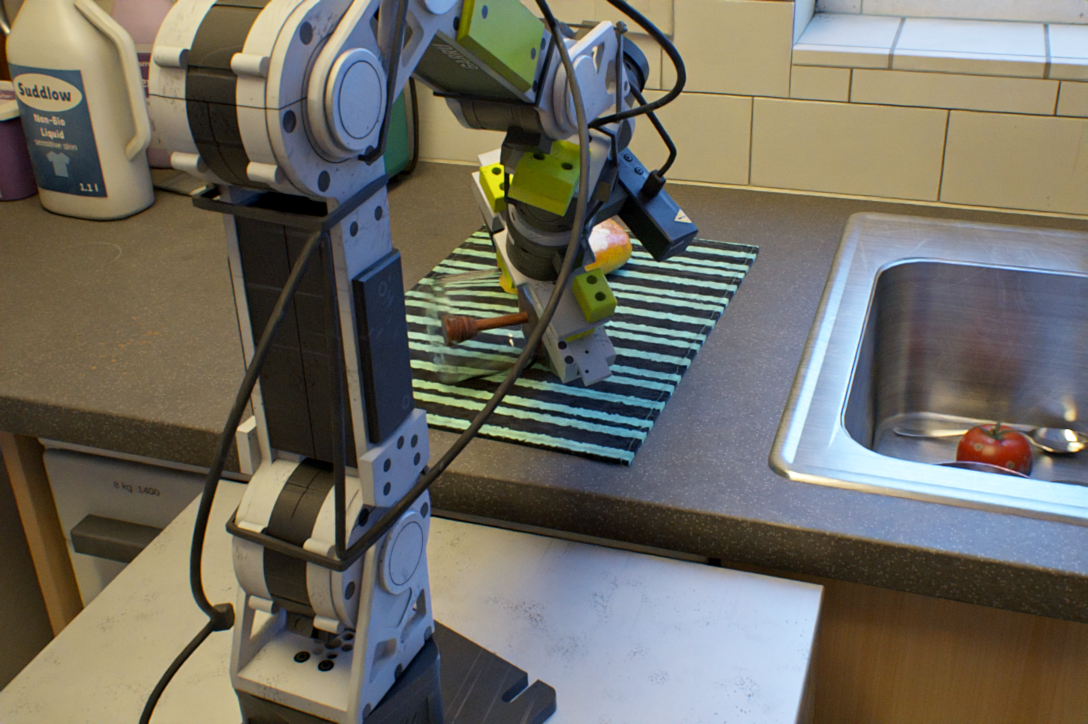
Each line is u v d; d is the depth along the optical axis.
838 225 1.253
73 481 1.069
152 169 1.464
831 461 0.864
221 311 1.113
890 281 1.168
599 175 0.770
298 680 0.608
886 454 1.171
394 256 0.554
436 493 0.887
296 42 0.468
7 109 1.336
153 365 1.024
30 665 0.747
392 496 0.583
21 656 1.363
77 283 1.176
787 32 1.261
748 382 0.972
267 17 0.473
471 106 0.713
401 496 0.606
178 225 1.302
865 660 0.872
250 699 0.617
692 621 0.766
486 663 0.723
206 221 1.310
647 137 1.361
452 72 0.651
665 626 0.763
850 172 1.307
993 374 1.193
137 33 1.386
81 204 1.311
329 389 0.562
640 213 0.864
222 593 0.803
